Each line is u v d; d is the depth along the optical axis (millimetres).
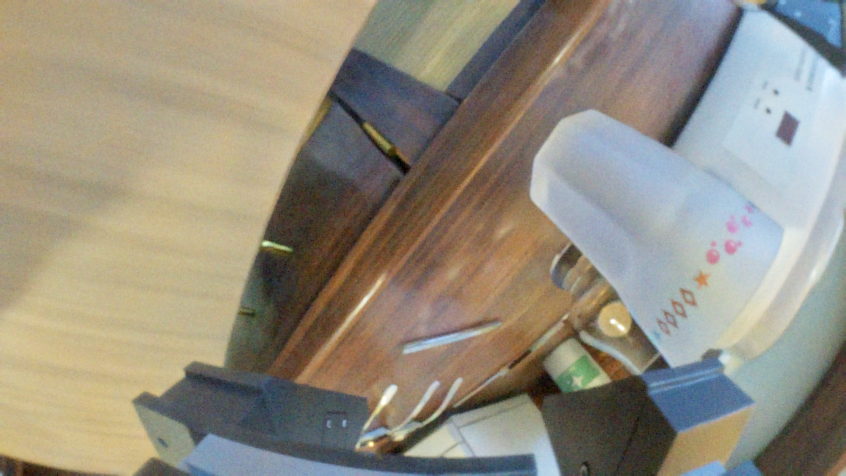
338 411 108
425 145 216
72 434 104
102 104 53
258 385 64
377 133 248
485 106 149
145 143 66
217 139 76
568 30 126
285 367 208
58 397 87
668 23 142
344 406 114
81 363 88
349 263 187
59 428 96
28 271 58
